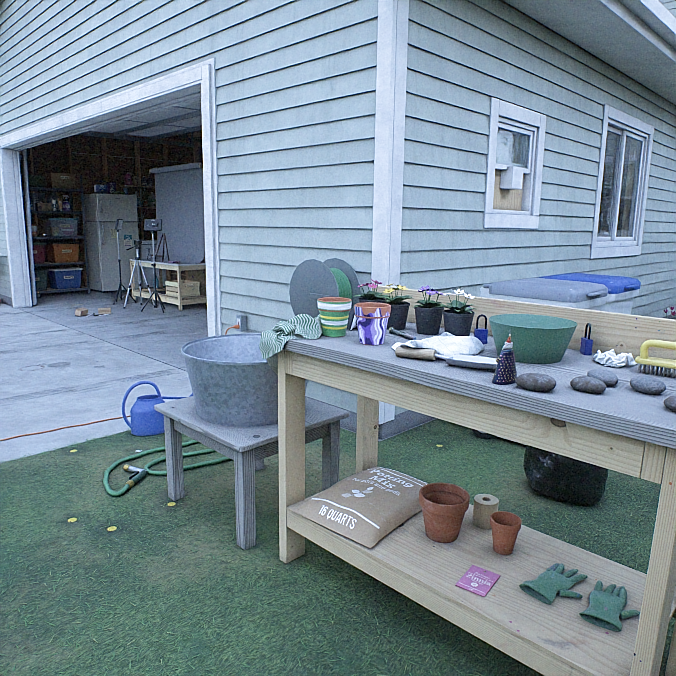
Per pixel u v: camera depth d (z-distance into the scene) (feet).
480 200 11.315
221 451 6.839
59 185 28.525
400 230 9.579
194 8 12.414
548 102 12.764
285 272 11.372
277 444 6.855
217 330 13.357
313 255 10.720
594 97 14.465
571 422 3.680
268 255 11.676
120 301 27.320
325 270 9.341
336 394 10.788
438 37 9.606
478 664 4.932
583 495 7.660
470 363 4.502
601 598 4.617
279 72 10.720
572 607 4.625
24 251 24.698
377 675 4.809
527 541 5.617
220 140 12.375
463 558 5.322
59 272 29.010
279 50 10.642
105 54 15.739
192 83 12.648
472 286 11.623
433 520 5.518
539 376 3.967
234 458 6.548
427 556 5.351
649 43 12.960
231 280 12.769
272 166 11.192
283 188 11.099
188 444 9.757
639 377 3.994
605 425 3.522
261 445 6.473
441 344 5.133
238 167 11.994
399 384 4.842
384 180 9.198
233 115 11.871
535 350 4.707
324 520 5.891
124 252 30.644
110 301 27.284
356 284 9.616
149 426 10.164
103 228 29.427
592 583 4.943
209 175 12.623
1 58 22.290
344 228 10.074
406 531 5.791
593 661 4.031
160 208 27.521
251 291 12.251
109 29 15.343
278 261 11.454
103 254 29.839
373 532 5.585
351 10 9.260
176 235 26.780
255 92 11.257
